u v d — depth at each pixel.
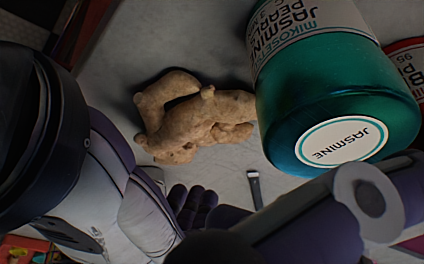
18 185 0.103
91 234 0.149
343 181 0.071
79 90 0.125
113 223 0.149
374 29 0.268
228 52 0.286
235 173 0.423
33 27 1.380
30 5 1.308
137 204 0.147
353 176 0.072
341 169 0.072
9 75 0.093
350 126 0.181
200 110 0.291
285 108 0.178
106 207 0.139
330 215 0.065
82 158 0.122
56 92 0.113
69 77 0.124
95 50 0.285
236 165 0.410
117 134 0.144
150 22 0.265
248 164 0.408
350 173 0.072
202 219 0.219
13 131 0.095
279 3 0.228
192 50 0.284
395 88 0.167
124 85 0.314
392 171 0.078
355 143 0.192
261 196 0.465
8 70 0.093
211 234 0.061
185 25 0.266
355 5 0.226
